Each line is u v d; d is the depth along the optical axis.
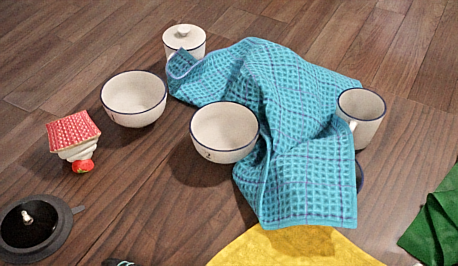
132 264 0.507
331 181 0.554
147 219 0.582
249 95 0.642
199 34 0.727
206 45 0.824
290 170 0.563
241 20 2.166
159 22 2.145
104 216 0.584
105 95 0.672
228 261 0.526
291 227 0.572
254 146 0.651
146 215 0.586
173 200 0.602
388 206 0.600
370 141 0.662
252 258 0.540
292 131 0.617
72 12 2.190
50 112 1.742
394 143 0.674
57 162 0.641
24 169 0.632
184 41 0.712
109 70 1.911
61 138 0.597
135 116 0.634
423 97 1.828
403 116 0.711
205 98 0.719
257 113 0.665
